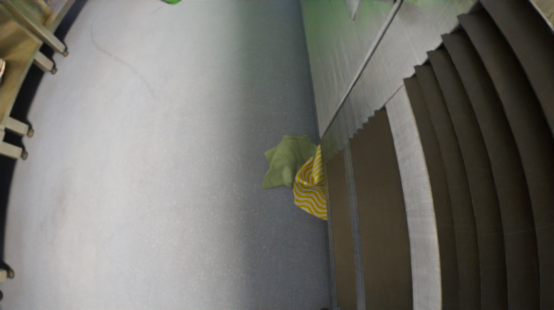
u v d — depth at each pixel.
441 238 0.110
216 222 0.533
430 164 0.123
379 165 0.196
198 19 0.749
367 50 0.202
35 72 0.651
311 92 0.665
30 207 0.481
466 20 0.079
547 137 0.053
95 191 0.527
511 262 0.061
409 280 0.146
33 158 0.533
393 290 0.161
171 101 0.629
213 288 0.481
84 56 0.680
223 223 0.534
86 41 0.708
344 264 0.304
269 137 0.611
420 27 0.117
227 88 0.653
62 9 0.584
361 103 0.231
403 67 0.145
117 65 0.667
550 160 0.051
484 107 0.080
